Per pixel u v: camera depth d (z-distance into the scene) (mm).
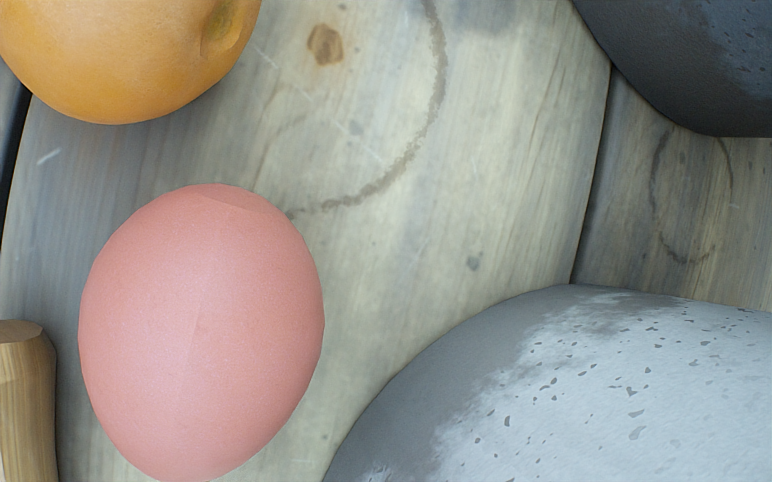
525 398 104
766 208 223
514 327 139
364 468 130
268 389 91
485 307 167
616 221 183
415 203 154
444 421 117
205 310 82
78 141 120
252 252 90
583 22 167
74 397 128
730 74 128
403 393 142
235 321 84
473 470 95
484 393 115
